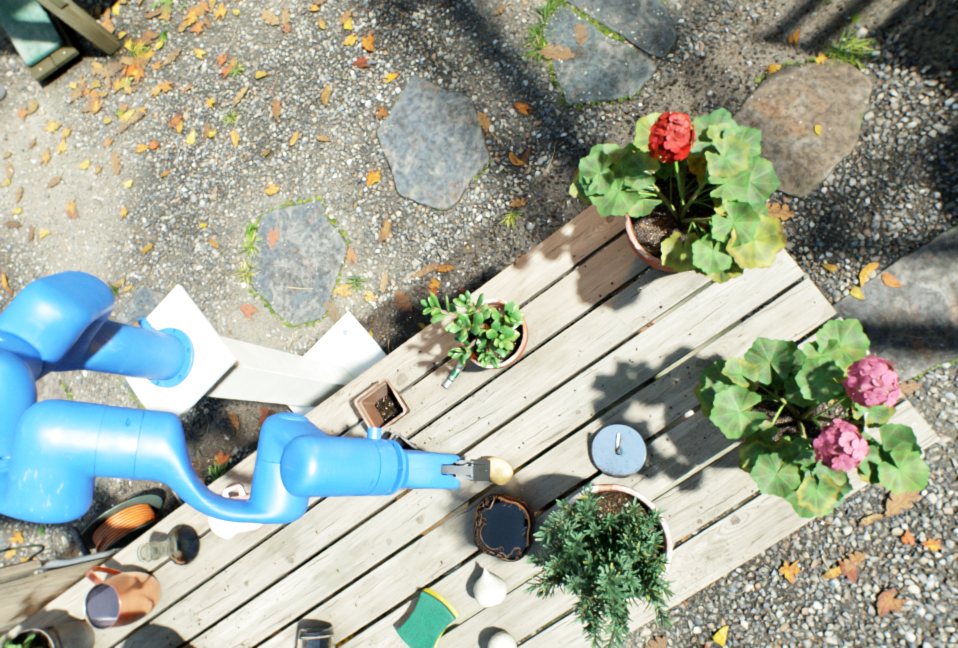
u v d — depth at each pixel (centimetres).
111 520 184.9
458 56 202.6
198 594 112.5
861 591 154.5
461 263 193.1
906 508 153.5
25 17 243.2
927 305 157.8
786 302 92.9
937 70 165.3
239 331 210.9
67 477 67.0
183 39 234.1
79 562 142.2
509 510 94.8
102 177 235.7
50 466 65.5
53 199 240.6
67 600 119.8
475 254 192.0
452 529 101.8
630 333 98.2
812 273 166.8
